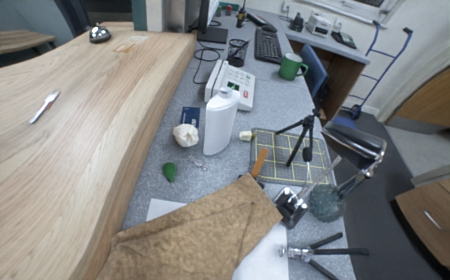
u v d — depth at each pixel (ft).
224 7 4.668
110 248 0.939
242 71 2.328
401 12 4.734
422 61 5.669
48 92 1.238
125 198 1.153
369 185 5.109
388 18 4.921
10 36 5.306
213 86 1.896
